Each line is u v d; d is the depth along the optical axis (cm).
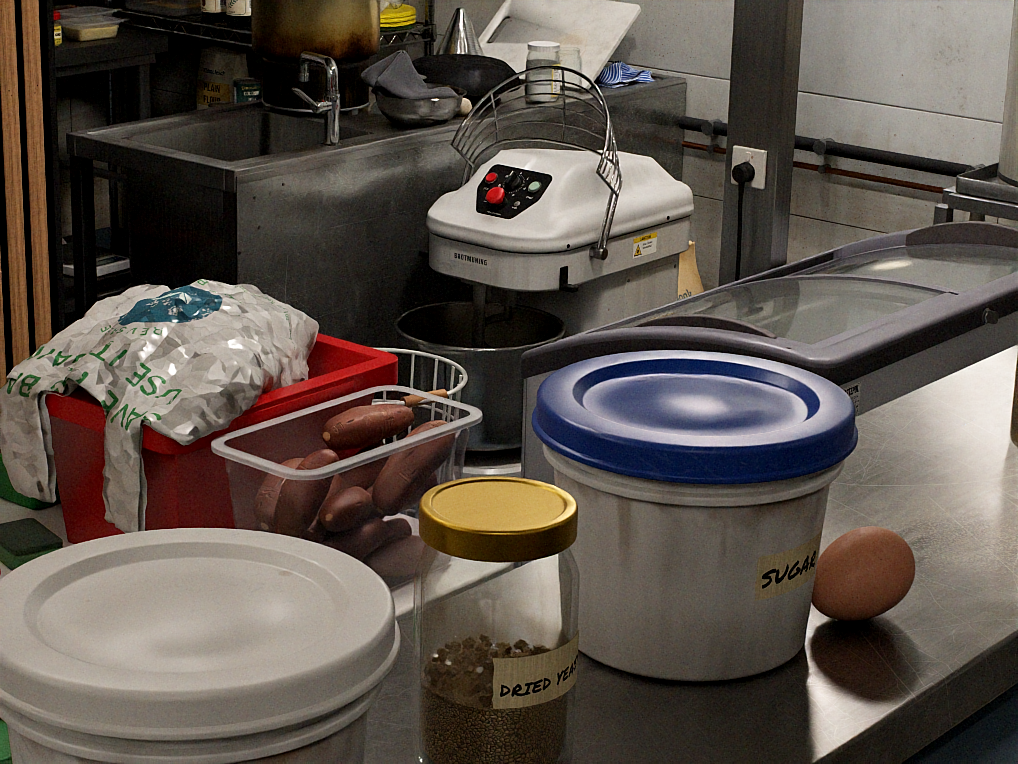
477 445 444.7
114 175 600.6
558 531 86.9
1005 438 133.4
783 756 93.1
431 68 499.5
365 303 466.6
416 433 263.4
